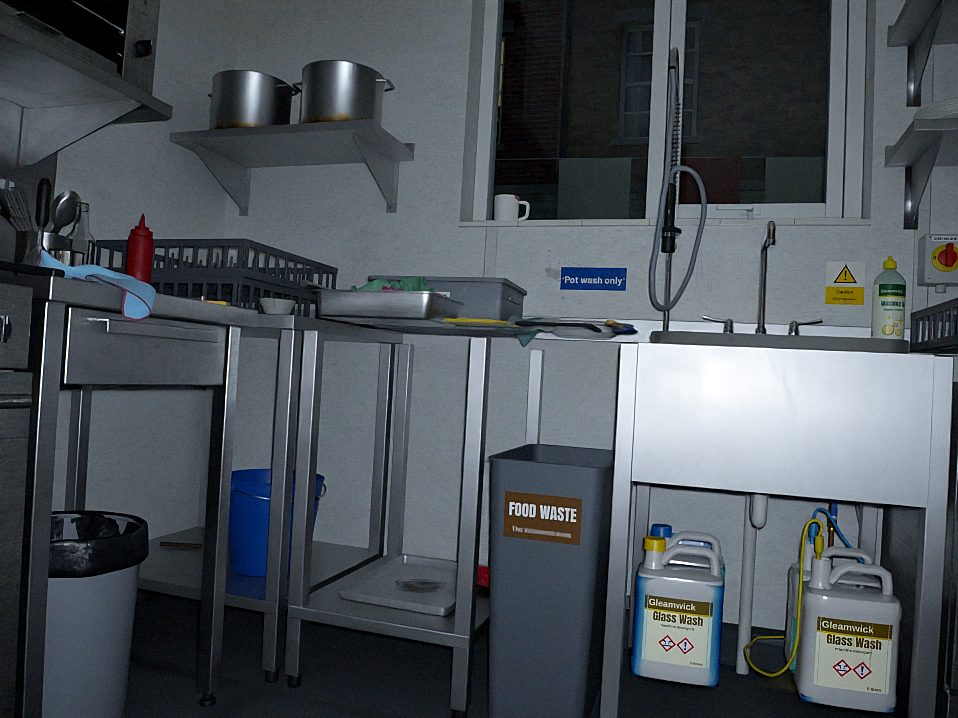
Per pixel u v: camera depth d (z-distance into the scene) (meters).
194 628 2.068
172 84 2.306
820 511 1.972
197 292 2.401
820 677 1.415
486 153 2.434
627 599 2.050
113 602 1.400
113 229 2.108
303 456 1.737
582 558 1.535
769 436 1.411
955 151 1.786
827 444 1.379
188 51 2.367
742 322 2.054
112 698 1.417
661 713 1.699
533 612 1.566
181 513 2.446
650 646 1.511
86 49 1.569
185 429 2.448
